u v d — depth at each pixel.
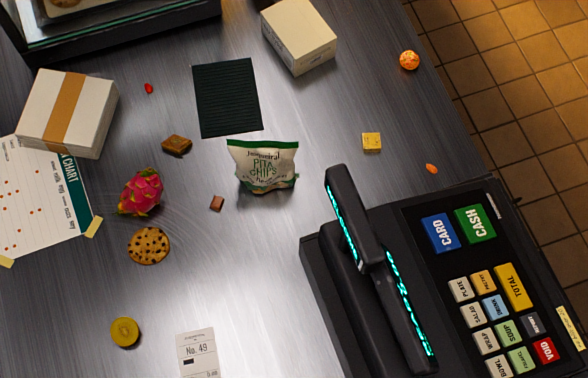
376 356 1.107
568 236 2.361
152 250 1.367
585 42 2.670
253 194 1.428
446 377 1.098
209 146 1.471
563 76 2.610
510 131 2.519
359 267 1.029
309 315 1.329
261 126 1.487
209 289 1.348
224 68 1.542
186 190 1.430
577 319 1.269
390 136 1.482
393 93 1.524
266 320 1.325
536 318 1.174
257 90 1.526
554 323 1.188
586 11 2.726
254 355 1.299
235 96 1.516
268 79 1.537
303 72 1.538
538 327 1.167
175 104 1.511
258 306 1.335
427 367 1.000
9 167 1.448
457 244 1.204
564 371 1.150
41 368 1.288
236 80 1.530
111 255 1.374
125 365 1.291
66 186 1.432
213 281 1.354
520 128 2.524
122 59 1.555
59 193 1.425
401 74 1.544
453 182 1.440
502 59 2.638
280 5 1.524
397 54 1.564
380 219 1.203
